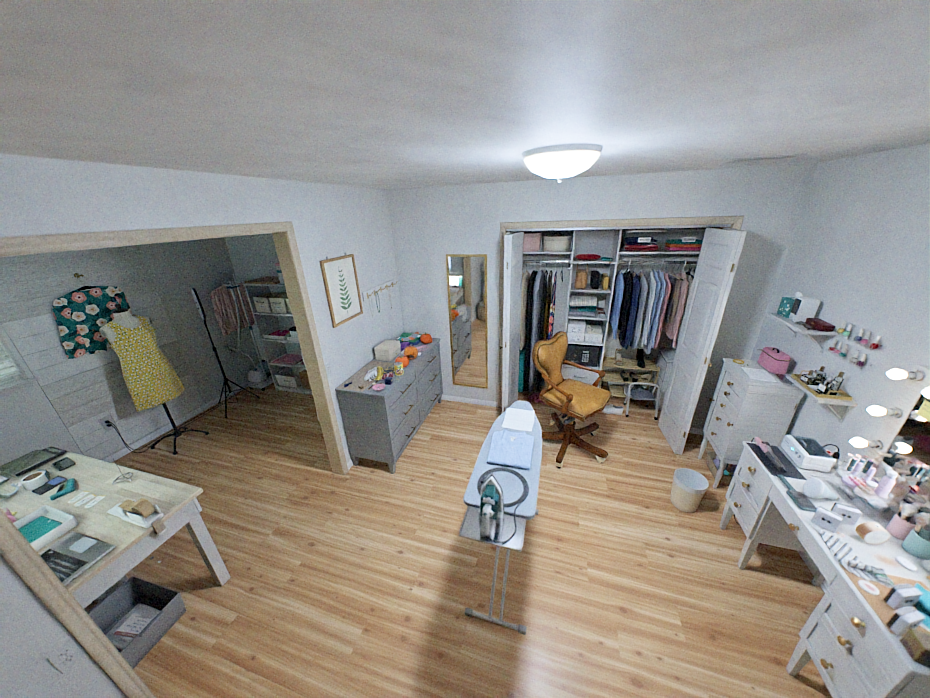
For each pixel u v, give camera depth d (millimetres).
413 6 384
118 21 391
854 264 1966
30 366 2707
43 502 1844
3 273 2538
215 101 667
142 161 1288
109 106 672
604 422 3581
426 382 3502
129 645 1714
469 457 3151
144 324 3082
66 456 2221
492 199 3054
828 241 2176
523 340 3890
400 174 2068
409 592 2052
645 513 2513
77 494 1904
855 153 1909
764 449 1981
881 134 1331
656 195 2677
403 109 766
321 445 3396
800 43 515
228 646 1826
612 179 2722
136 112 715
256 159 1342
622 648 1755
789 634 1785
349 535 2431
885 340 1740
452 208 3192
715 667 1670
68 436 2963
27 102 633
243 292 4244
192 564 2270
